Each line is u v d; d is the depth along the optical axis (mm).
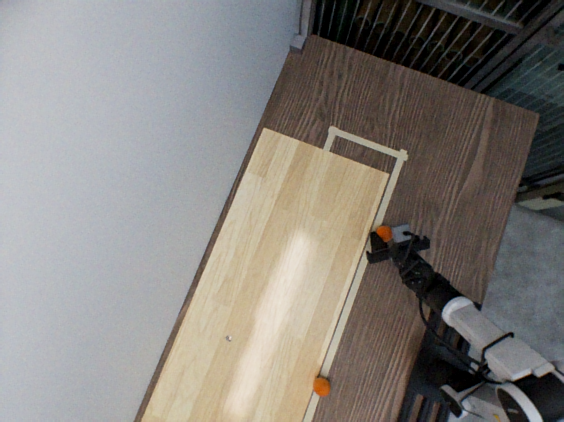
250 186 916
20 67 210
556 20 748
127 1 277
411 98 949
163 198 499
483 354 497
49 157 259
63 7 223
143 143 385
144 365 740
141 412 837
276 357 852
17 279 275
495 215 900
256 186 916
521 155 923
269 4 638
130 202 407
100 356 493
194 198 640
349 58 968
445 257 886
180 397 840
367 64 965
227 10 469
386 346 855
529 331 1633
